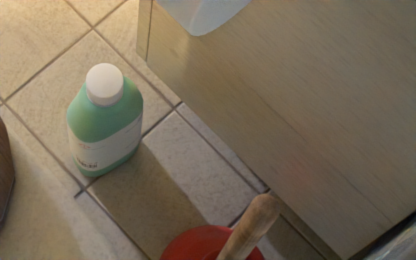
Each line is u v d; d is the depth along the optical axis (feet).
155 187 3.843
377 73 2.254
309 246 3.749
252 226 2.490
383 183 2.662
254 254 3.560
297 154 3.047
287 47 2.557
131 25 4.135
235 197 3.828
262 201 2.408
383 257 2.485
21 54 4.077
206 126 3.949
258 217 2.408
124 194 3.831
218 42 2.933
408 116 2.277
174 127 3.947
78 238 2.462
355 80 2.370
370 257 2.838
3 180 2.390
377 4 2.044
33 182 2.522
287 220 3.795
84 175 3.862
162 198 3.825
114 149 3.591
